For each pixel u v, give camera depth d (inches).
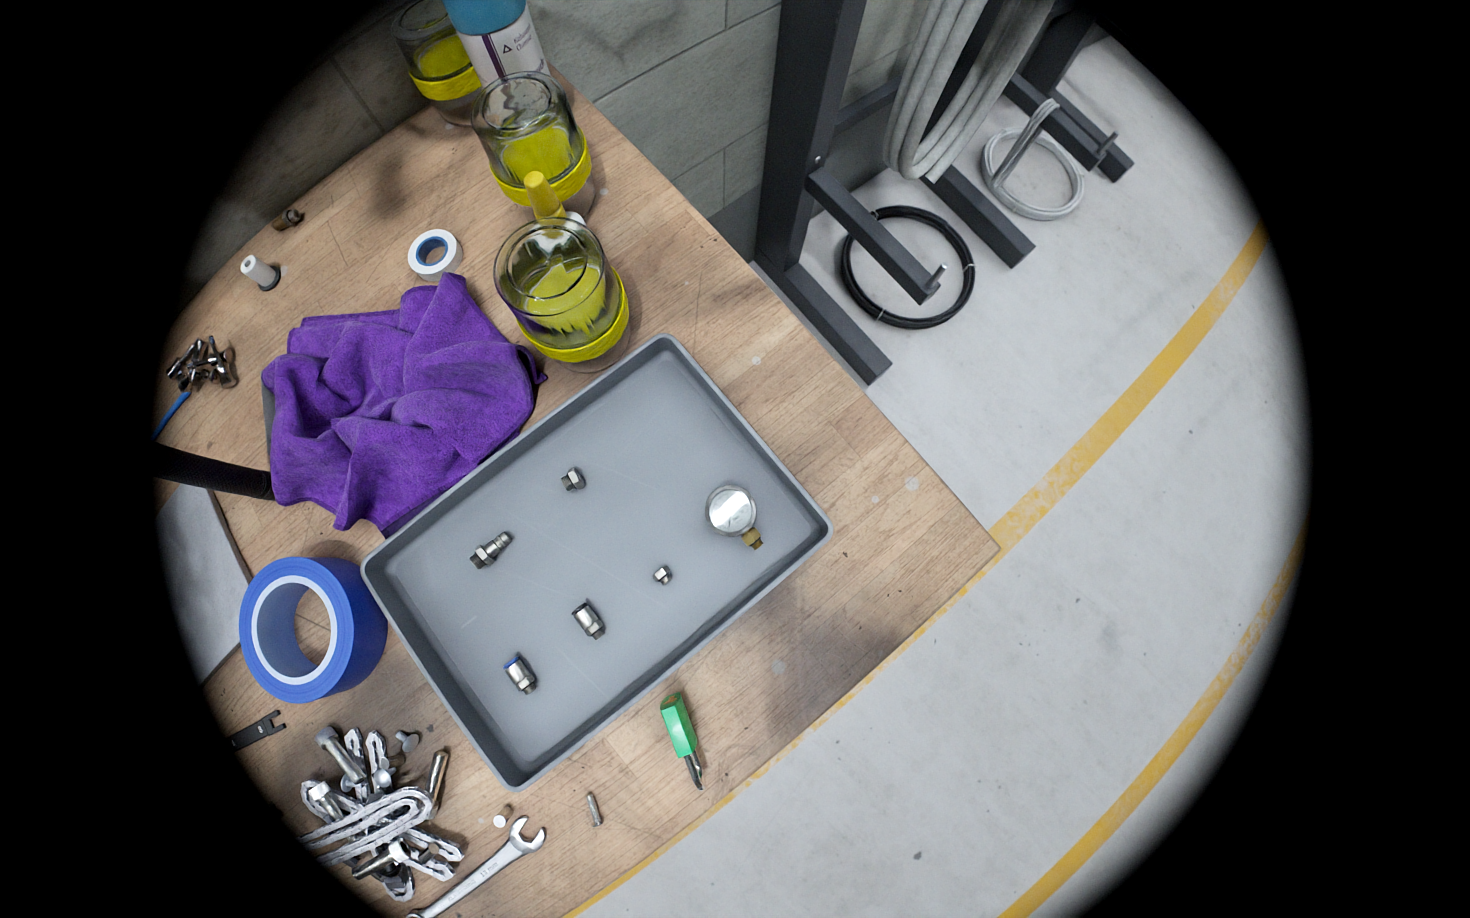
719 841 45.12
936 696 48.19
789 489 16.69
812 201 43.66
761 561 16.40
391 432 15.04
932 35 19.52
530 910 14.14
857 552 16.67
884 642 16.12
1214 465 53.53
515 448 16.04
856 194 59.20
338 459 15.75
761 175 43.70
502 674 15.51
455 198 19.08
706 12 25.53
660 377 17.57
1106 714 47.90
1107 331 56.49
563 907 14.21
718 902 43.88
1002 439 53.52
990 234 56.69
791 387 17.76
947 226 57.20
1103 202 60.31
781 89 33.86
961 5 17.79
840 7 25.13
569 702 15.40
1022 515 51.90
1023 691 48.35
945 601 16.42
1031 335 56.07
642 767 15.21
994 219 55.46
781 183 42.19
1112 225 59.62
